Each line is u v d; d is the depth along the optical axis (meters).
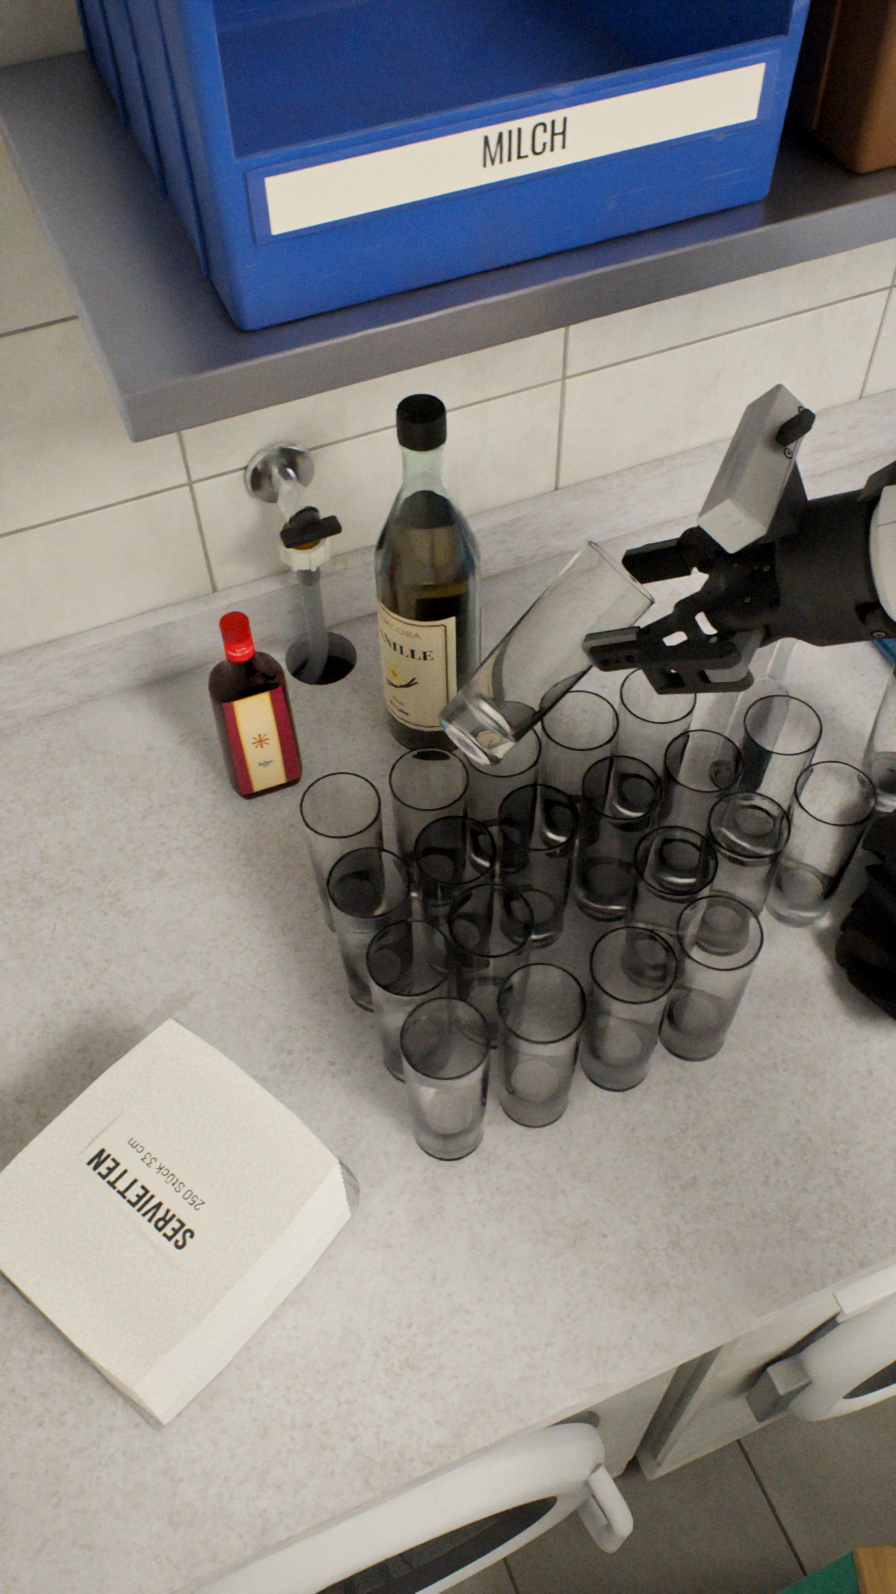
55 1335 0.799
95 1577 0.726
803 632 0.671
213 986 0.935
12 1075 0.897
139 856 0.999
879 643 1.107
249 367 0.572
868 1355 1.106
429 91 0.693
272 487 1.005
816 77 0.648
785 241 0.636
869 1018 0.914
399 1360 0.789
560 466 1.125
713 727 1.064
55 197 0.646
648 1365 0.786
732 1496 1.550
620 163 0.588
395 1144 0.866
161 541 1.017
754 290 1.061
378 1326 0.800
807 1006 0.920
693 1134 0.868
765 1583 1.499
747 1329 0.814
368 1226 0.835
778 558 0.661
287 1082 0.892
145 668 1.083
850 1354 1.114
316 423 0.990
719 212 0.632
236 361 0.570
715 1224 0.834
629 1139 0.866
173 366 0.569
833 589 0.646
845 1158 0.857
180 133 0.539
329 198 0.543
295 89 0.696
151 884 0.984
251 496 1.018
